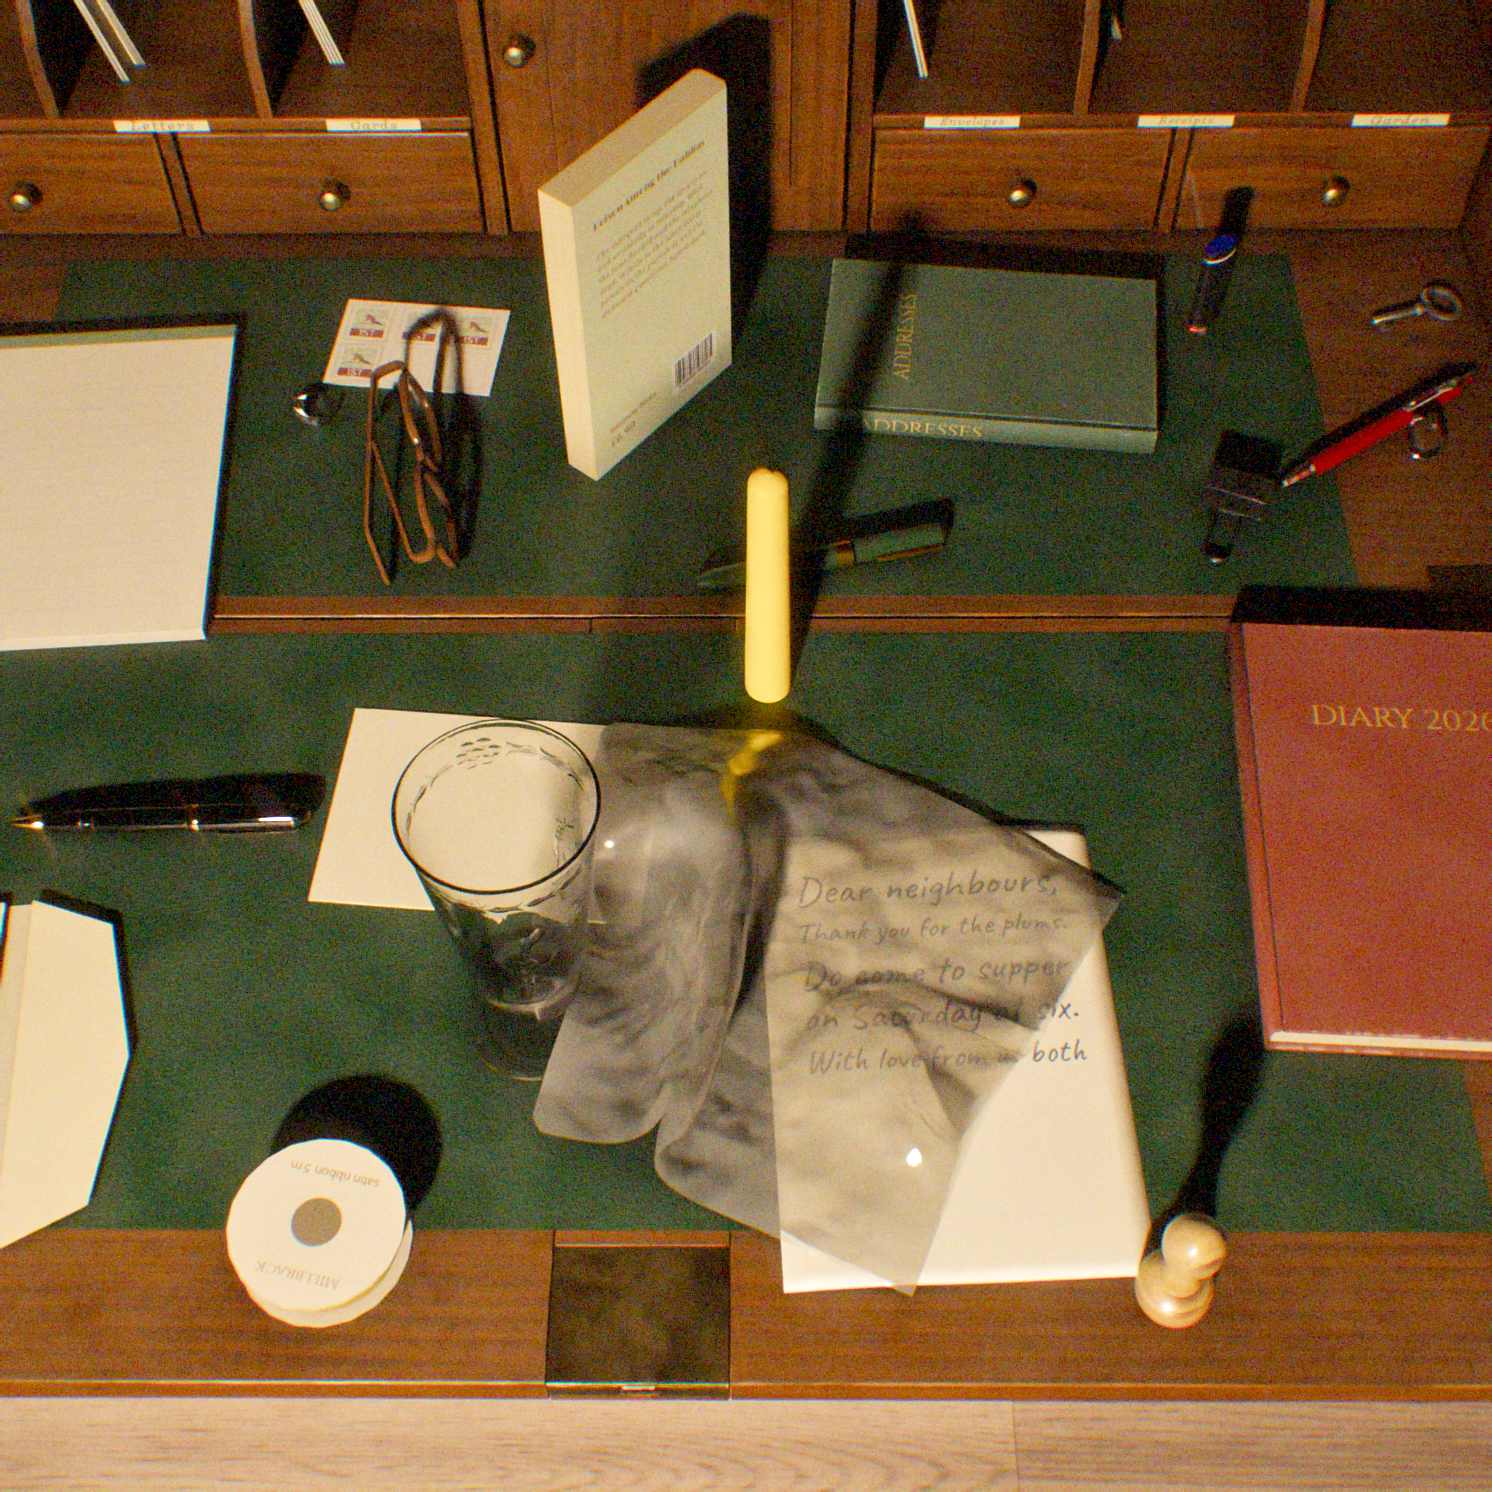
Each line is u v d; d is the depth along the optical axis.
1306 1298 0.822
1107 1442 1.549
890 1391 0.810
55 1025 0.893
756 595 0.931
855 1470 1.539
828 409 1.084
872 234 1.186
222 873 0.942
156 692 1.002
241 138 1.133
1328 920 0.900
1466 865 0.915
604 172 0.944
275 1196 0.829
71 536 1.049
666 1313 0.821
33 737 0.987
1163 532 1.053
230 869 0.943
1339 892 0.908
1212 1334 0.814
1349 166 1.143
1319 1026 0.870
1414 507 1.061
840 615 1.026
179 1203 0.850
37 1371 0.811
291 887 0.937
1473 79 1.130
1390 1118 0.866
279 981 0.909
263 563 1.048
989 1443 1.549
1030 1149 0.859
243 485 1.079
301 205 1.170
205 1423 1.564
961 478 1.076
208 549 1.043
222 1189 0.853
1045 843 0.944
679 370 1.085
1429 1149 0.857
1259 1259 0.831
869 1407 1.566
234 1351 0.814
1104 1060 0.882
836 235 1.186
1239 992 0.901
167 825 0.947
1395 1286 0.824
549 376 1.122
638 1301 0.824
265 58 1.104
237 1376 0.809
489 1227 0.842
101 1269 0.834
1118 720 0.985
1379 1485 1.528
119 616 1.019
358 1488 1.535
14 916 0.929
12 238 1.192
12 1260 0.837
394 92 1.134
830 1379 0.805
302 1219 0.824
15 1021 0.898
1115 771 0.968
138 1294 0.828
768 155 1.136
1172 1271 0.798
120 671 1.009
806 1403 1.568
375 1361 0.811
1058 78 1.134
